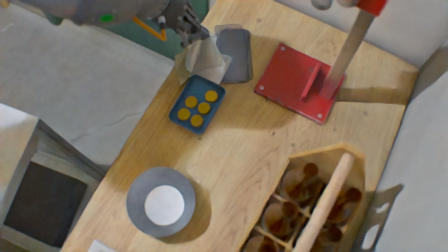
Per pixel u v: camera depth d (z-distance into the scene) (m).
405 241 0.557
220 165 0.880
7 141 0.979
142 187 0.837
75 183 1.526
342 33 0.991
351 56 0.727
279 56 0.955
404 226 0.591
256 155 0.887
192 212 0.795
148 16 0.651
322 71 0.941
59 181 1.529
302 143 0.895
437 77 0.780
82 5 0.513
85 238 0.828
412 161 0.704
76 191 1.534
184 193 0.842
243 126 0.910
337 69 0.789
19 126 0.992
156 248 0.822
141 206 0.838
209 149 0.892
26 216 1.482
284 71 0.942
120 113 1.891
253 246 0.814
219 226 0.837
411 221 0.572
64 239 1.542
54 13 0.532
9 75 1.969
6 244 1.686
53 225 1.472
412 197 0.617
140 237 0.829
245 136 0.902
